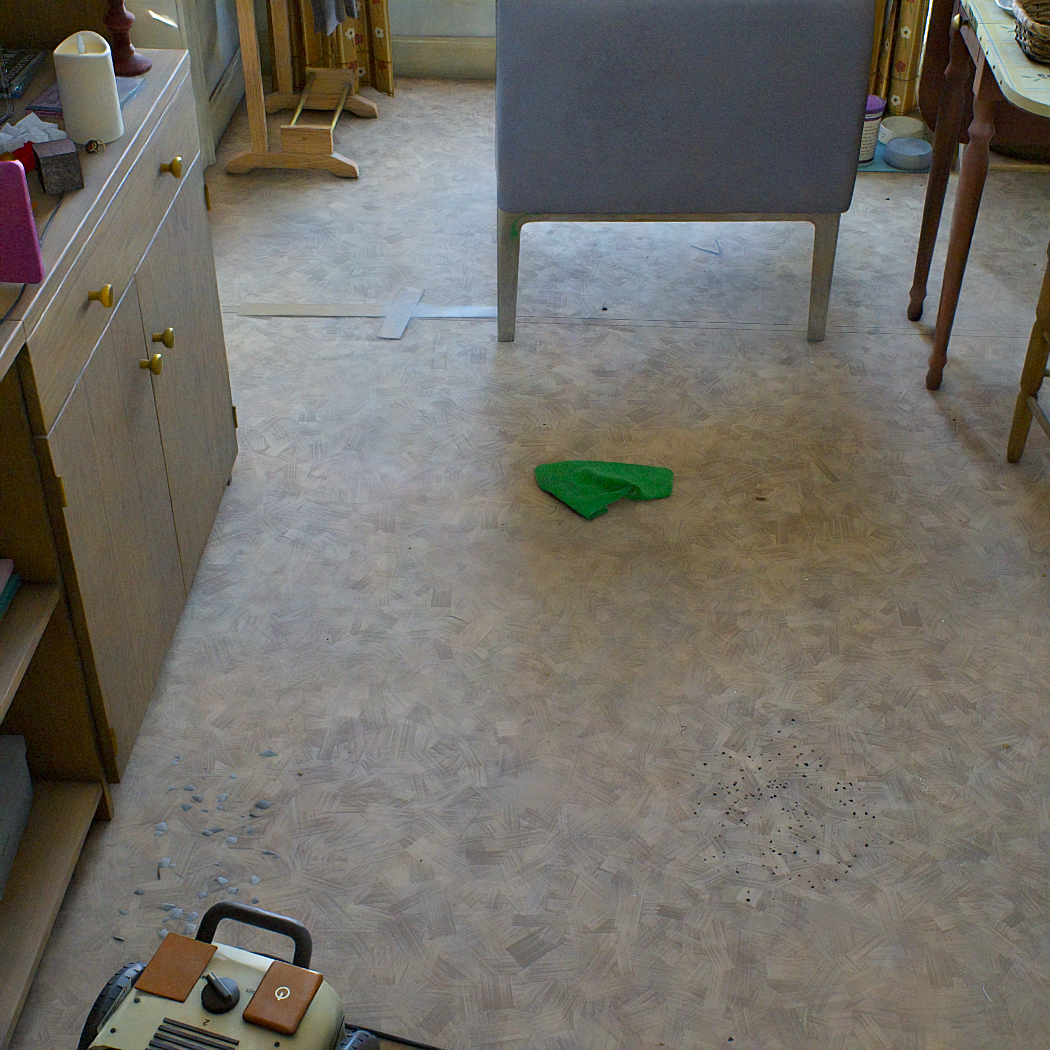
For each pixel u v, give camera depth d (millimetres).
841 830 2232
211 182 3907
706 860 2187
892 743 2370
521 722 2401
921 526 2799
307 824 2236
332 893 2138
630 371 3211
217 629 2569
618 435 3025
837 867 2179
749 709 2426
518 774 2315
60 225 1952
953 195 3866
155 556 2341
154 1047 1711
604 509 2821
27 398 1832
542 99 2972
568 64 2932
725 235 3694
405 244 3651
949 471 2934
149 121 2229
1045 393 3150
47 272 1856
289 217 3757
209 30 4022
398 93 4366
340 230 3705
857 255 3616
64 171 2013
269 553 2729
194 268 2505
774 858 2191
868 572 2695
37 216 1972
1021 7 2546
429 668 2496
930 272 3552
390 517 2813
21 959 1955
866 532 2785
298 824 2236
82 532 2003
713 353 3269
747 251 3630
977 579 2681
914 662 2514
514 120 2999
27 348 1792
